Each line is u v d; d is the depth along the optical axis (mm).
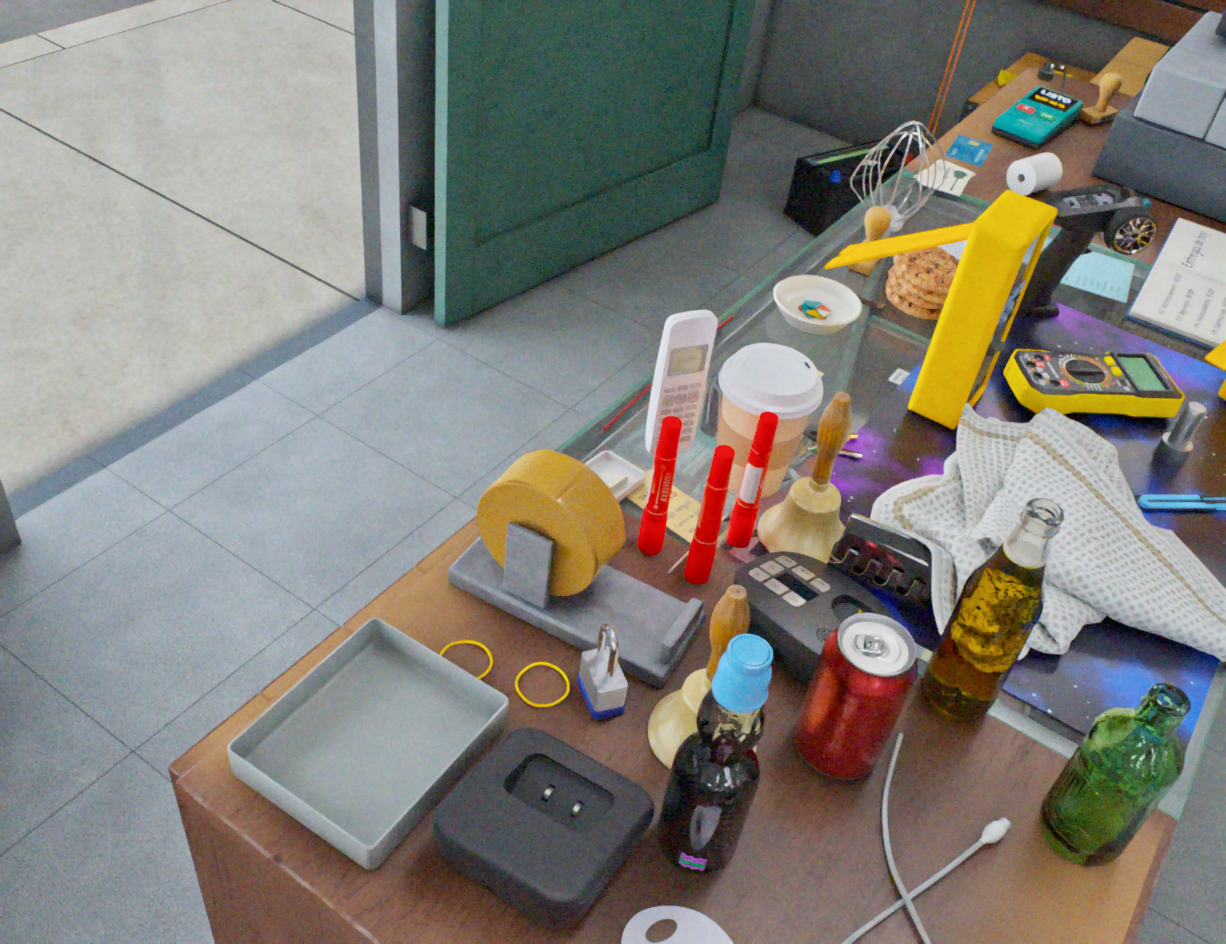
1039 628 962
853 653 781
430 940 722
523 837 720
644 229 3238
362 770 801
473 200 2644
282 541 2244
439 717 841
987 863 808
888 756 866
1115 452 1130
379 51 2433
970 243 1051
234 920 889
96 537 2196
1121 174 1638
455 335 2813
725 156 3356
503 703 834
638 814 763
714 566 994
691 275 3142
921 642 953
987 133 1737
